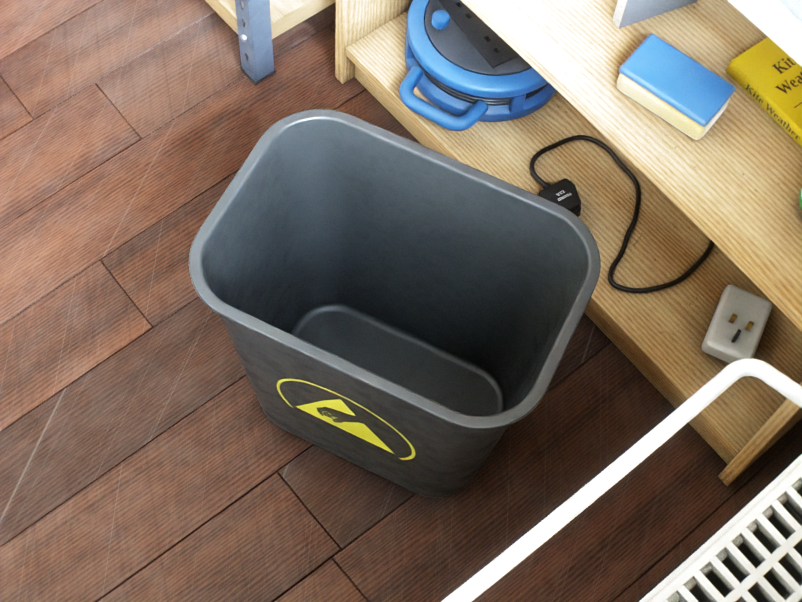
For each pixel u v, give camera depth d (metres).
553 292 1.320
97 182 1.665
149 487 1.478
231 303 1.330
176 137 1.702
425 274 1.439
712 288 1.536
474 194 1.267
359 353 1.562
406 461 1.368
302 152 1.311
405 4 1.696
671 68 1.251
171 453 1.499
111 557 1.437
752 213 1.224
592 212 1.577
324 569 1.443
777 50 1.294
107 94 1.731
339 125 1.276
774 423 1.324
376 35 1.689
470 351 1.538
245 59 1.721
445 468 1.332
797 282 1.191
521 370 1.462
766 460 1.526
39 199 1.649
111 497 1.470
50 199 1.650
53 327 1.566
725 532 0.702
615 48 1.309
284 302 1.496
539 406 1.547
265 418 1.524
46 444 1.496
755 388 1.477
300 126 1.274
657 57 1.256
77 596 1.414
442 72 1.572
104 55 1.761
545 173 1.600
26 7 1.797
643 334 1.503
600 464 1.516
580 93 1.279
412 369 1.556
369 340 1.571
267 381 1.346
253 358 1.292
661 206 1.586
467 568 1.451
